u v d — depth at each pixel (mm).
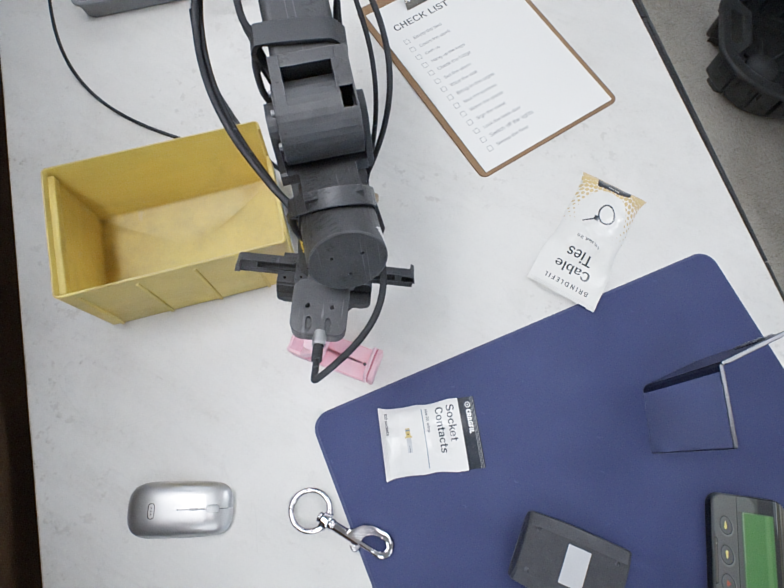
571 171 752
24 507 720
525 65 797
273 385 663
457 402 652
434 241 720
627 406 656
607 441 644
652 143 766
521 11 826
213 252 708
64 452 638
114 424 648
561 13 831
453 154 758
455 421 645
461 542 610
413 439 630
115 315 651
